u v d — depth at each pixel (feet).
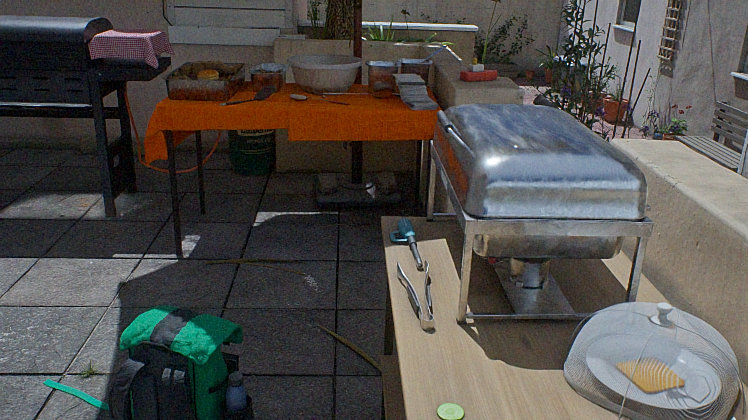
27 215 11.946
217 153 15.928
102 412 6.991
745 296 3.958
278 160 14.622
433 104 9.899
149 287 9.584
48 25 10.878
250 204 12.827
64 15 15.050
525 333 4.236
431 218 5.952
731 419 3.500
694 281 4.544
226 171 14.673
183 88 9.894
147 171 14.495
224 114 9.709
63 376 7.570
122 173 12.681
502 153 4.115
